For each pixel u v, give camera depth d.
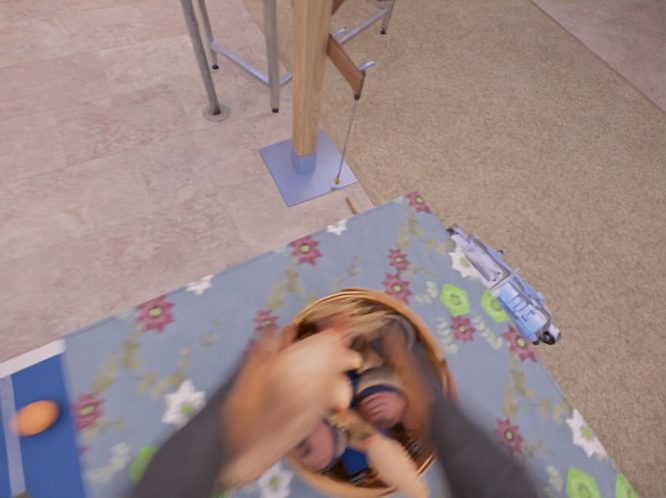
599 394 1.270
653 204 1.763
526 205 1.652
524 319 1.109
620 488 0.461
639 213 1.721
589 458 0.473
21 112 1.534
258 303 0.515
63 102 1.590
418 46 2.147
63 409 0.424
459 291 0.566
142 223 1.358
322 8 0.883
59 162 1.440
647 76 2.318
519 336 0.543
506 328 0.547
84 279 1.230
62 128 1.522
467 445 0.083
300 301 0.525
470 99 1.970
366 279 0.556
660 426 1.244
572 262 1.531
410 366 0.123
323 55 1.020
